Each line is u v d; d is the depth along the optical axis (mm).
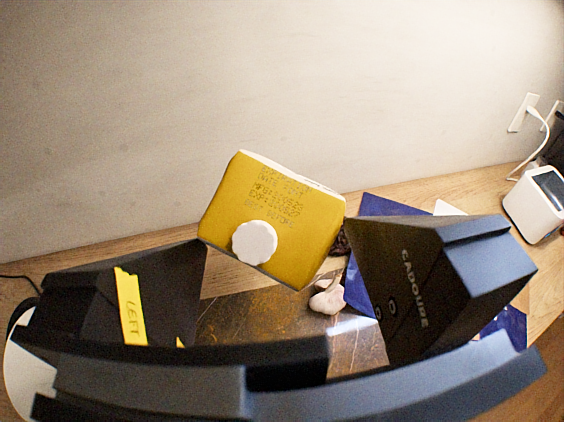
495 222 51
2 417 183
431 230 54
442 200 501
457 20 241
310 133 370
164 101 270
